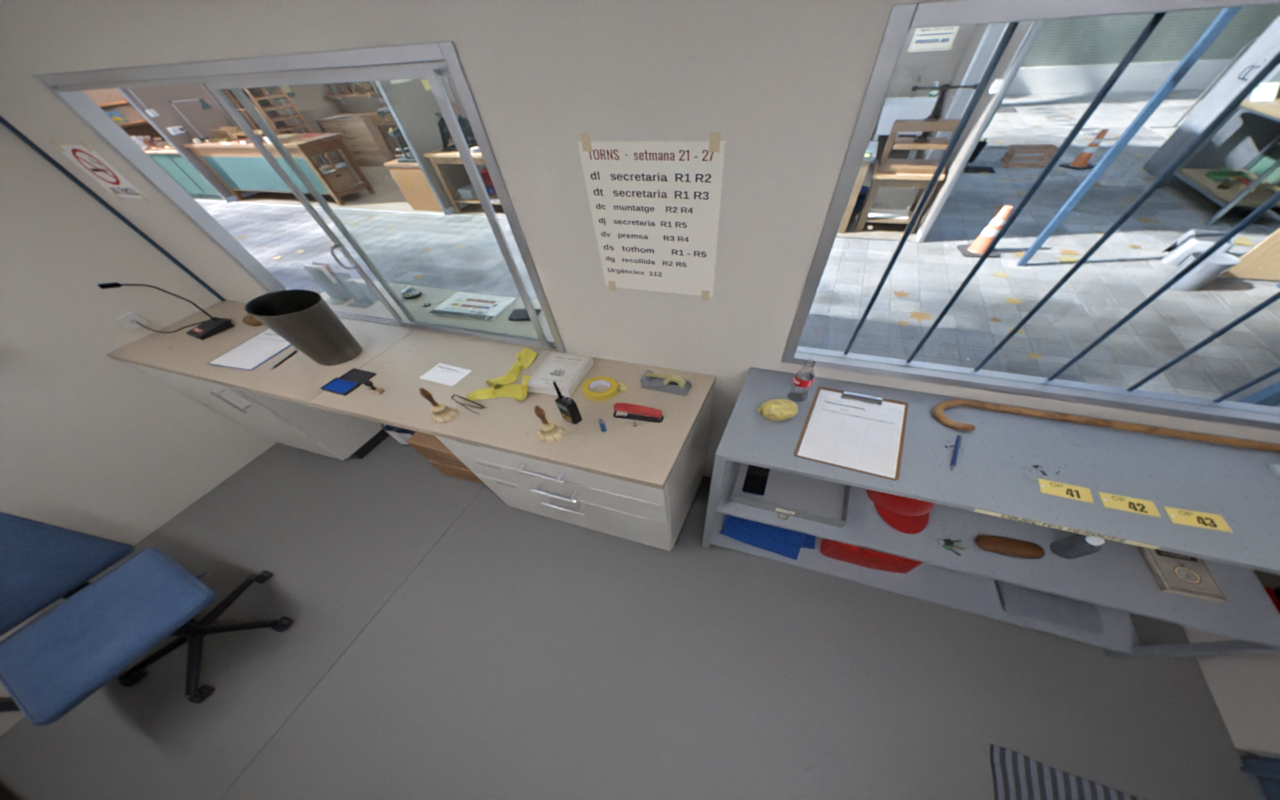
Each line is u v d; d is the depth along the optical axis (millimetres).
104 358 1737
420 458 2292
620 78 744
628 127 809
